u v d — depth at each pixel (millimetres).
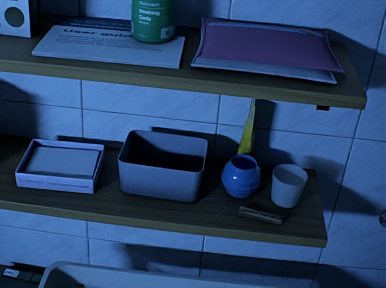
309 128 931
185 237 1086
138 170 837
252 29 774
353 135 930
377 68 863
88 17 865
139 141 930
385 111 900
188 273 1138
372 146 937
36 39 772
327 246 1063
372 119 910
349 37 842
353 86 707
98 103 948
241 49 714
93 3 856
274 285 943
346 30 836
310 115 918
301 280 1118
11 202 832
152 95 929
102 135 981
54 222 1103
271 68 712
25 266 1182
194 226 817
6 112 978
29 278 1108
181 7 845
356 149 943
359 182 978
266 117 929
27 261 1173
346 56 798
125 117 957
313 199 892
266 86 689
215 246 1091
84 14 867
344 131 927
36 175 851
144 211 837
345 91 692
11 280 1090
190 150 925
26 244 1145
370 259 1071
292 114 921
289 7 828
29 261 1172
